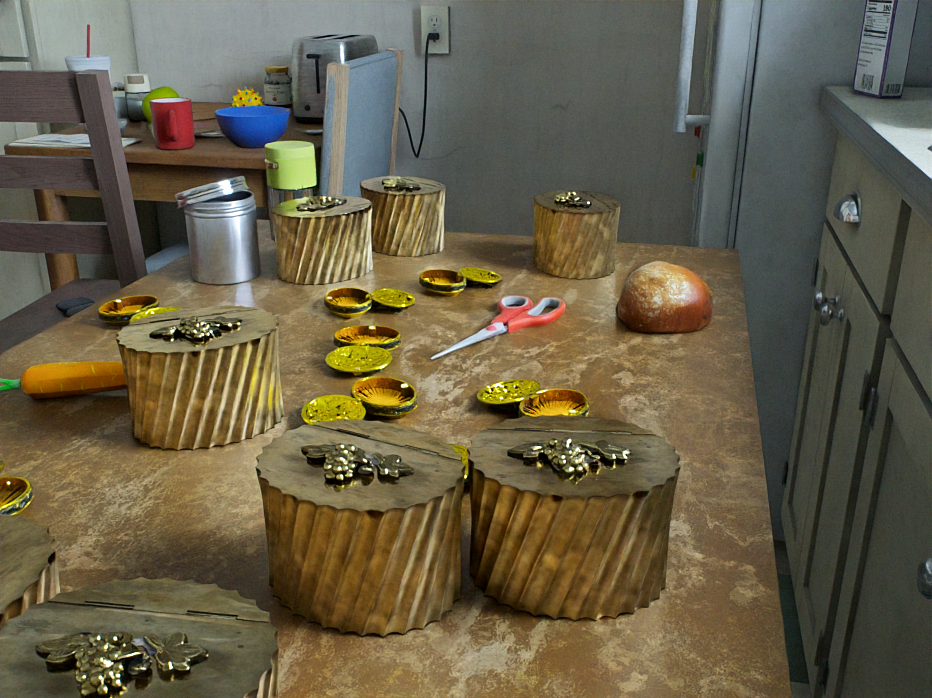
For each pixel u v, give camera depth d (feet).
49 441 2.469
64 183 4.900
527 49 7.860
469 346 3.095
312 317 3.353
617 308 3.299
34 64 7.348
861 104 4.338
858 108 4.213
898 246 3.601
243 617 1.366
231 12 8.298
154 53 8.595
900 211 3.554
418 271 3.869
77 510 2.154
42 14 7.327
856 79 4.726
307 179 4.180
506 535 1.763
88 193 6.557
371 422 1.955
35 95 4.688
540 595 1.781
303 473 1.756
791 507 5.661
